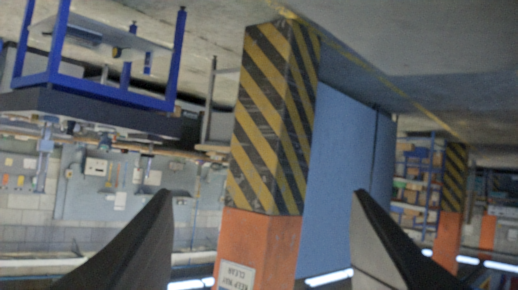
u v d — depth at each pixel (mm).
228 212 2681
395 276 62
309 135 2709
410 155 6599
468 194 9001
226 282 2591
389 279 64
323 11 425
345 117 4060
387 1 373
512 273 9958
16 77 2430
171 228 98
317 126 3664
